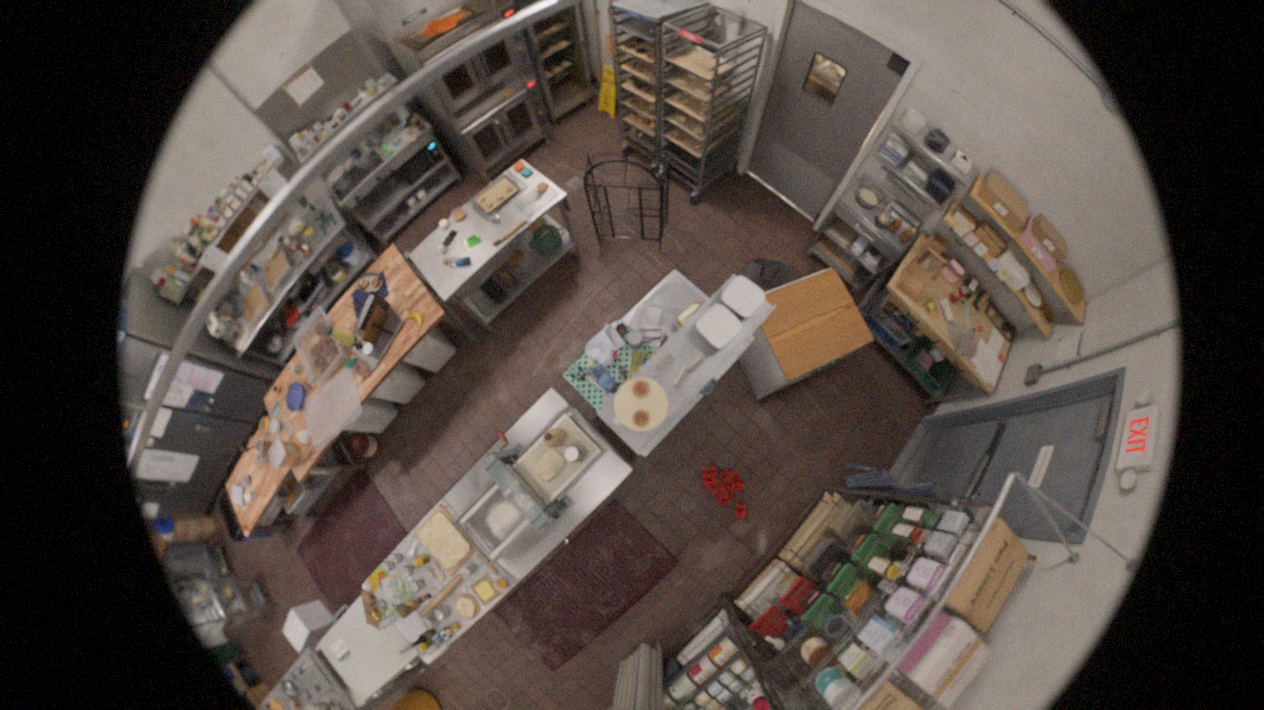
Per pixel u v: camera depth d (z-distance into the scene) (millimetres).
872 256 2821
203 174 1585
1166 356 711
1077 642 529
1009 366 2158
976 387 2287
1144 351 877
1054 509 1131
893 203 2481
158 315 1498
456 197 3697
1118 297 1207
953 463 2262
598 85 3937
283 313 3102
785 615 1940
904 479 2740
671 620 2585
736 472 2887
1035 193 1494
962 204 1982
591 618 2591
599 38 3364
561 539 1959
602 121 3964
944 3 1114
